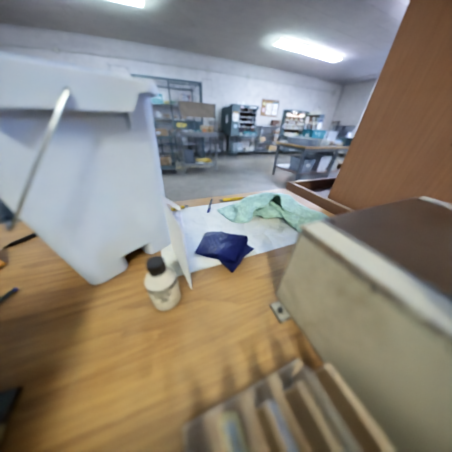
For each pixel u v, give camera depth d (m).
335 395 0.158
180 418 0.174
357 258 0.161
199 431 0.161
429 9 0.356
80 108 0.177
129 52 4.280
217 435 0.159
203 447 0.152
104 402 0.181
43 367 0.204
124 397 0.186
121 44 4.144
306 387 0.150
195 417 0.175
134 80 0.205
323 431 0.127
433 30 0.358
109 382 0.196
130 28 3.575
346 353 0.177
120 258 0.329
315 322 0.216
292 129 7.215
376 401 0.153
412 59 0.401
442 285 0.133
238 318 0.271
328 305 0.190
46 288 0.303
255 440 0.157
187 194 2.800
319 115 6.605
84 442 0.156
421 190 0.437
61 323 0.252
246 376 0.207
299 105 6.948
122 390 0.191
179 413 0.177
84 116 0.197
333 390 0.160
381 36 3.370
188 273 0.286
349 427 0.147
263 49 4.389
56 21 3.287
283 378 0.199
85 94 0.175
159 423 0.170
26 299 0.282
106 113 0.213
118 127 0.230
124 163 0.257
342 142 3.519
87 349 0.224
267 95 6.236
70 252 0.251
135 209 0.306
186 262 0.270
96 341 0.233
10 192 0.177
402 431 0.134
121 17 3.180
